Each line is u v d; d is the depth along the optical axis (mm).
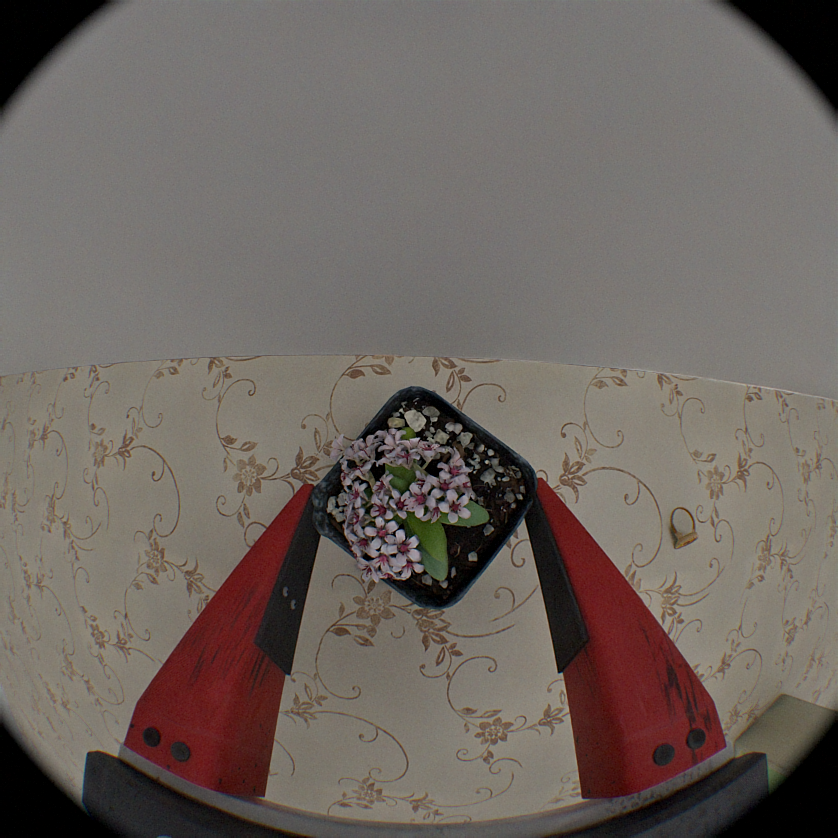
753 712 100
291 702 132
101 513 159
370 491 106
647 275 95
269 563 79
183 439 170
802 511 142
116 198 61
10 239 52
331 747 124
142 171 56
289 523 94
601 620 59
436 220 86
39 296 93
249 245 94
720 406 165
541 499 99
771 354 123
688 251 79
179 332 149
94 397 180
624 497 156
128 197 62
